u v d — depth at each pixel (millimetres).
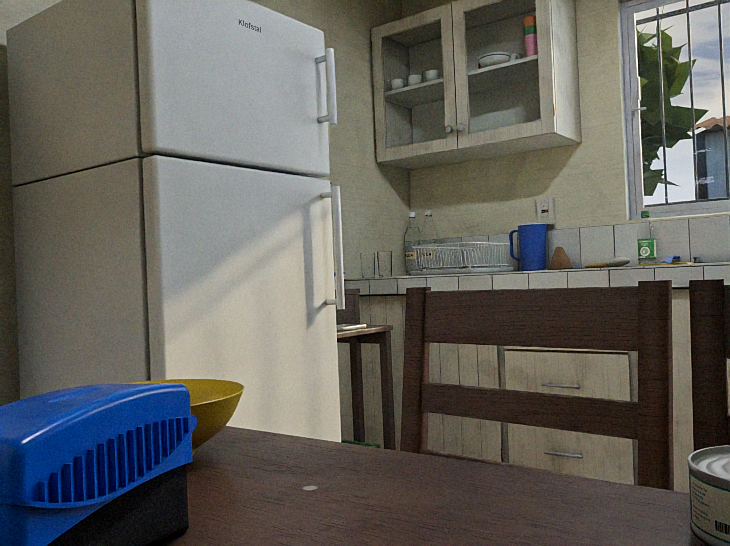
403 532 384
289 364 1746
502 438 2624
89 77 1580
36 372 1757
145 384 375
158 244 1439
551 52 2719
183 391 394
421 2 3458
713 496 345
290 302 1758
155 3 1454
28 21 1748
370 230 3227
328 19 3032
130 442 336
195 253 1514
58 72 1663
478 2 2910
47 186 1705
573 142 2948
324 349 1860
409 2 3502
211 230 1554
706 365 720
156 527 363
